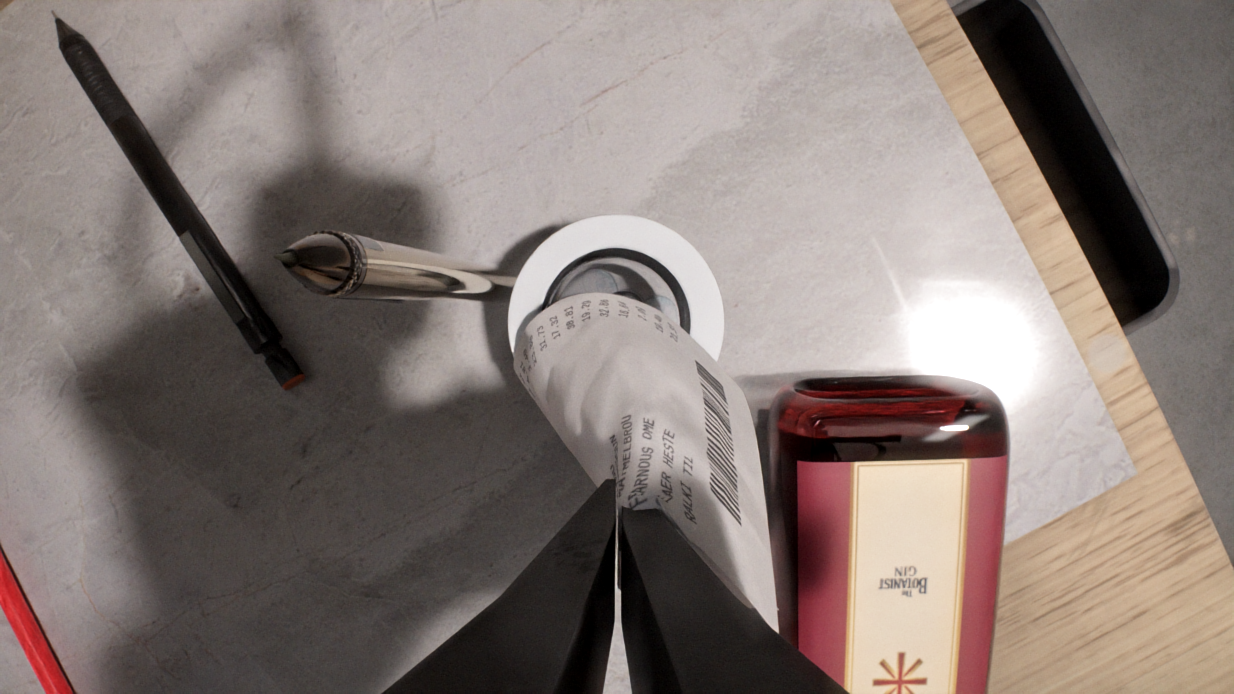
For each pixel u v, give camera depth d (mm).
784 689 72
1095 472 211
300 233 230
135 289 236
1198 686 215
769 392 219
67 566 245
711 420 144
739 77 215
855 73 212
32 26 235
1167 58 937
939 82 212
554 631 82
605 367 144
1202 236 947
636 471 117
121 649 245
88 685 247
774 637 80
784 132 214
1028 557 218
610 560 106
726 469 135
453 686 72
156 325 236
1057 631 218
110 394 239
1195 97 937
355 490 233
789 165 215
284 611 238
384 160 226
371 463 232
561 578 93
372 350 230
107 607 244
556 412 157
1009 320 211
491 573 230
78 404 241
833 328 216
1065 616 218
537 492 227
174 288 235
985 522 174
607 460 132
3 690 251
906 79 210
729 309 219
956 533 175
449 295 148
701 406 144
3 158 239
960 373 214
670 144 218
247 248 232
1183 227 949
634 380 137
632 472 117
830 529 178
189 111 231
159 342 237
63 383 241
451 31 222
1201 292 951
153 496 240
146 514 241
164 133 232
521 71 220
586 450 143
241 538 238
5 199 239
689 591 90
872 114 212
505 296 190
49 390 242
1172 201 948
